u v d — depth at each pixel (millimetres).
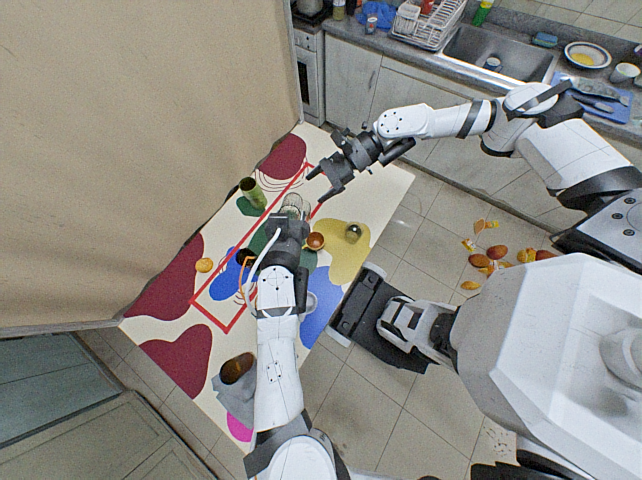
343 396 1363
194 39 611
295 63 939
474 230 1734
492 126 454
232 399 769
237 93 817
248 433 736
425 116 454
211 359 820
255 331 850
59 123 478
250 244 983
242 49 744
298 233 509
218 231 1011
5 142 429
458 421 1300
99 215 633
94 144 545
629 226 286
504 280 358
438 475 1217
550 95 373
